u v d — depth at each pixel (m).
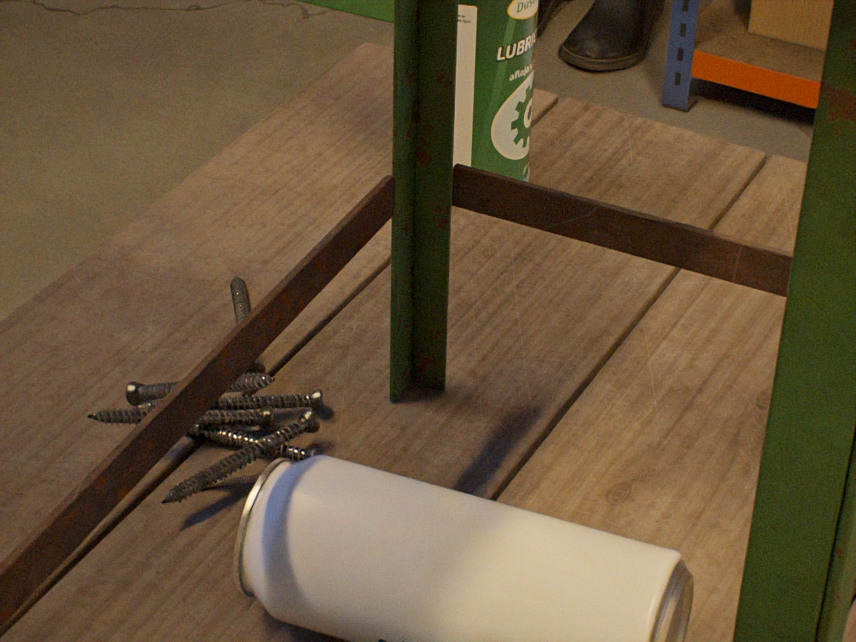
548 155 1.036
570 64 2.754
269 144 1.038
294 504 0.695
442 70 0.764
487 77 0.948
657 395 0.859
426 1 0.750
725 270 0.755
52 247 2.316
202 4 2.885
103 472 0.620
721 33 2.627
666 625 0.658
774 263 0.743
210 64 2.724
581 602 0.660
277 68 2.719
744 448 0.829
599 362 0.882
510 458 0.819
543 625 0.662
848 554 0.367
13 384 0.853
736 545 0.777
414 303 0.835
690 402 0.856
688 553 0.772
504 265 0.945
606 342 0.893
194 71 2.705
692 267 0.761
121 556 0.761
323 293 0.920
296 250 0.951
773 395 0.353
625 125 1.067
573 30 2.750
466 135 0.967
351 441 0.826
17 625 0.728
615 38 2.722
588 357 0.882
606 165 1.029
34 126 2.562
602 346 0.890
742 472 0.815
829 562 0.369
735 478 0.812
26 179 2.447
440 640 0.678
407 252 0.814
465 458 0.819
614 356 0.883
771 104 2.669
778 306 0.921
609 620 0.656
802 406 0.351
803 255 0.334
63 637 0.723
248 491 0.797
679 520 0.788
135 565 0.757
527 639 0.664
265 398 0.832
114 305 0.907
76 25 2.815
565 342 0.892
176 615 0.734
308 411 0.813
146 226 0.965
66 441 0.820
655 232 0.760
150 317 0.899
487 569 0.672
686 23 2.568
